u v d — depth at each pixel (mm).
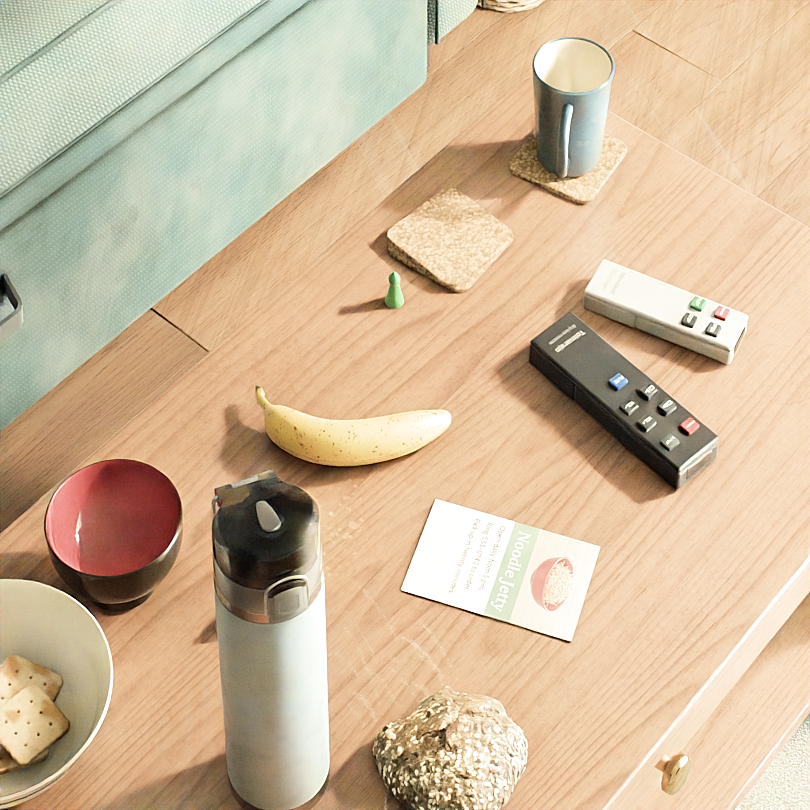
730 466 1829
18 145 2247
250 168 2583
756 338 1932
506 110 2149
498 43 2969
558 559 1760
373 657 1697
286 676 1489
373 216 2045
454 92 2898
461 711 1614
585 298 1950
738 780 1989
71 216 2353
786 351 1920
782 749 2180
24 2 2269
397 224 2021
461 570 1753
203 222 2551
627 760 1631
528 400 1882
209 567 1760
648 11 3015
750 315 1951
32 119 2248
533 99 2160
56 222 2337
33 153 2271
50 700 1632
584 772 1624
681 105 2876
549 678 1682
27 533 1785
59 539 1724
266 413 1842
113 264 2447
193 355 2570
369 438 1811
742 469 1827
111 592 1676
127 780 1622
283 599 1432
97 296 2447
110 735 1650
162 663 1695
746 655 1827
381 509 1800
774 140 2826
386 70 2731
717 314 1919
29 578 1753
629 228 2031
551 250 2011
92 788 1618
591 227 2032
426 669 1689
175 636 1713
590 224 2035
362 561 1763
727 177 2778
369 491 1813
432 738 1596
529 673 1686
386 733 1616
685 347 1921
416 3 2724
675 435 1818
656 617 1722
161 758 1635
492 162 2096
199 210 2535
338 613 1727
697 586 1743
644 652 1699
